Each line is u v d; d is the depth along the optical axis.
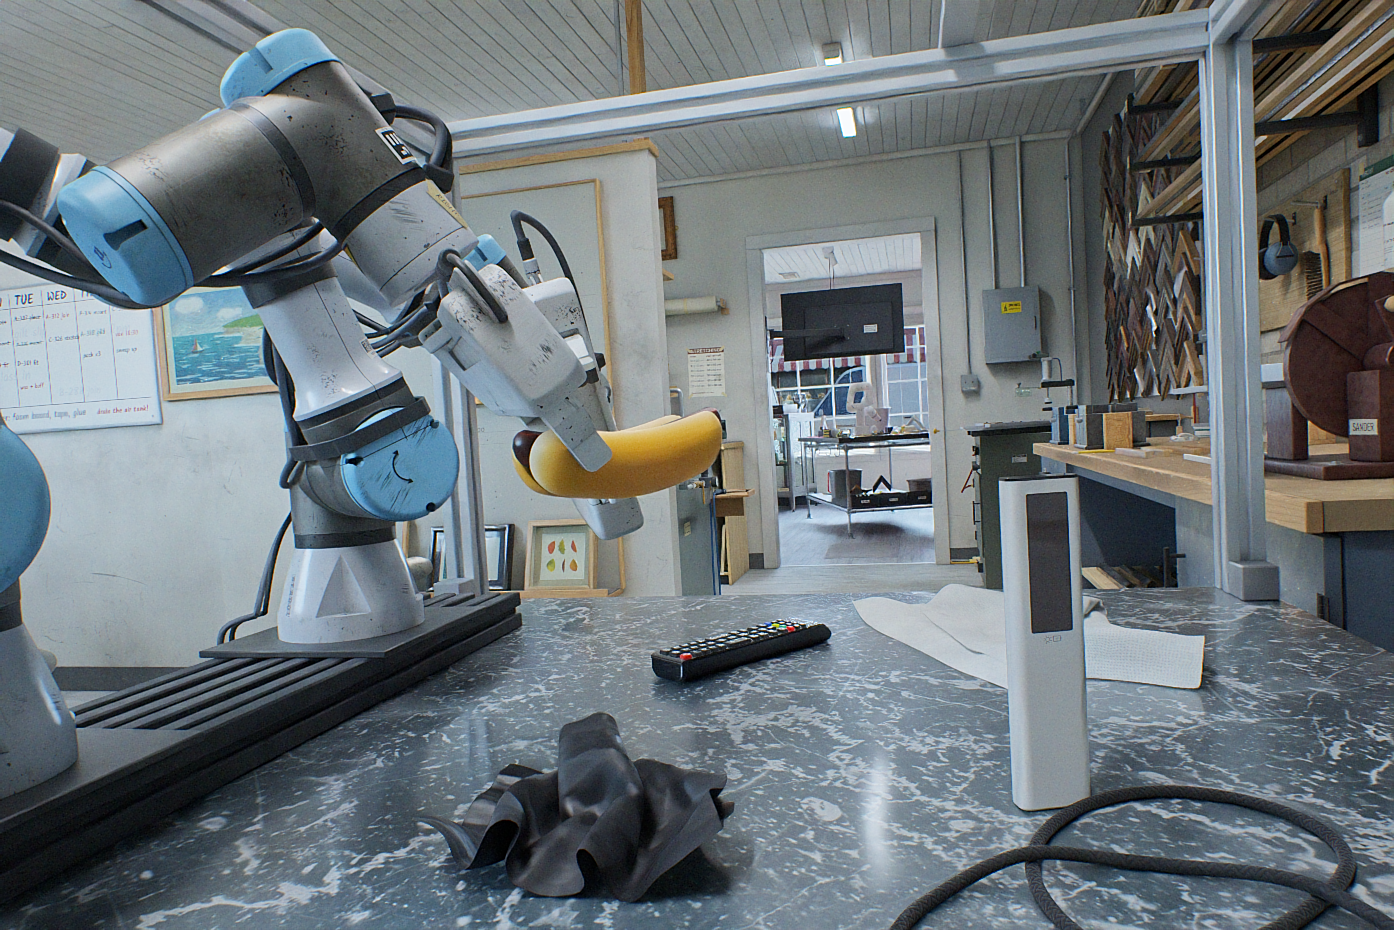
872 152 5.891
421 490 0.706
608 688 0.752
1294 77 1.916
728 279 6.239
